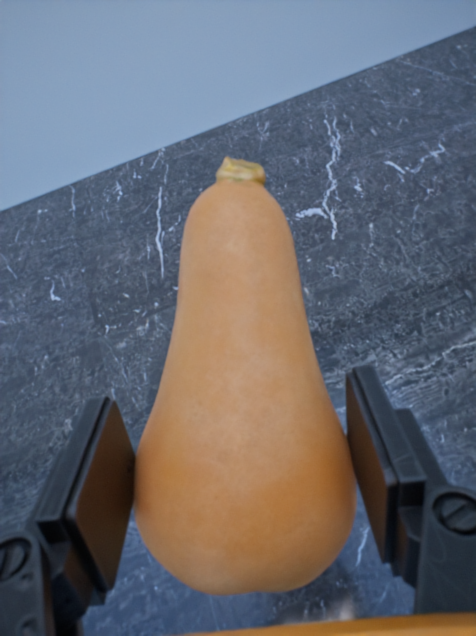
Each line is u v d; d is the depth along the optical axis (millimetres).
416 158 470
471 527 79
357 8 526
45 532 91
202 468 110
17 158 510
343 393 335
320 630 56
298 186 477
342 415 326
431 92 532
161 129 546
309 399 118
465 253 389
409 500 88
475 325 348
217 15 478
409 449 92
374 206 441
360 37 553
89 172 553
